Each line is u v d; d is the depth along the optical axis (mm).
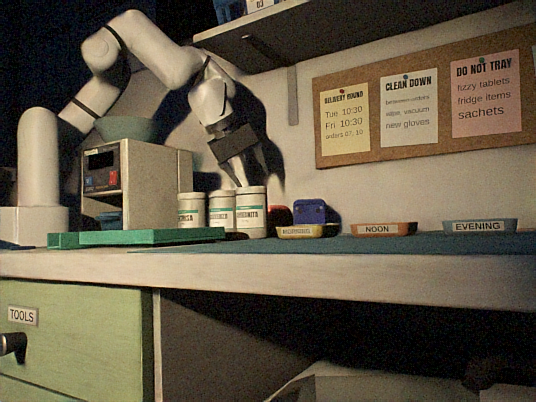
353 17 815
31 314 557
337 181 966
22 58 1780
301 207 865
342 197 957
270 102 1076
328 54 991
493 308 248
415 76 866
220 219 804
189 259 381
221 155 878
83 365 494
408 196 877
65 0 1616
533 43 755
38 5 1724
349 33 883
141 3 1356
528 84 757
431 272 267
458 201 823
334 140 960
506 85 775
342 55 971
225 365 546
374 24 847
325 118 975
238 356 572
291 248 377
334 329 868
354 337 919
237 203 771
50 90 1644
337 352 831
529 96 755
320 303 817
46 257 511
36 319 550
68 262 485
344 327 917
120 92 951
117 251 484
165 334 458
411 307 855
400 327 865
